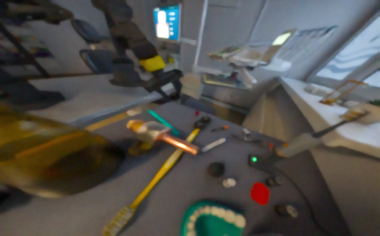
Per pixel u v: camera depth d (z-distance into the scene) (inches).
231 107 83.82
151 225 6.86
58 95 15.60
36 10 7.17
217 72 57.52
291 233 7.71
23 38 58.04
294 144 8.41
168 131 11.79
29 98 12.82
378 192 8.43
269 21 49.23
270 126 25.70
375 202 8.26
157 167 10.13
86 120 13.68
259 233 7.42
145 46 9.44
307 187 11.05
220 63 70.18
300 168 13.07
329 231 8.19
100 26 80.93
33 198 6.98
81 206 7.05
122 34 9.49
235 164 11.94
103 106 15.70
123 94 20.05
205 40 65.28
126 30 9.69
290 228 7.94
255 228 7.60
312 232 7.96
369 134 9.78
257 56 26.38
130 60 21.88
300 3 42.64
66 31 70.12
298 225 8.18
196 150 10.36
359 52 33.24
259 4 47.25
